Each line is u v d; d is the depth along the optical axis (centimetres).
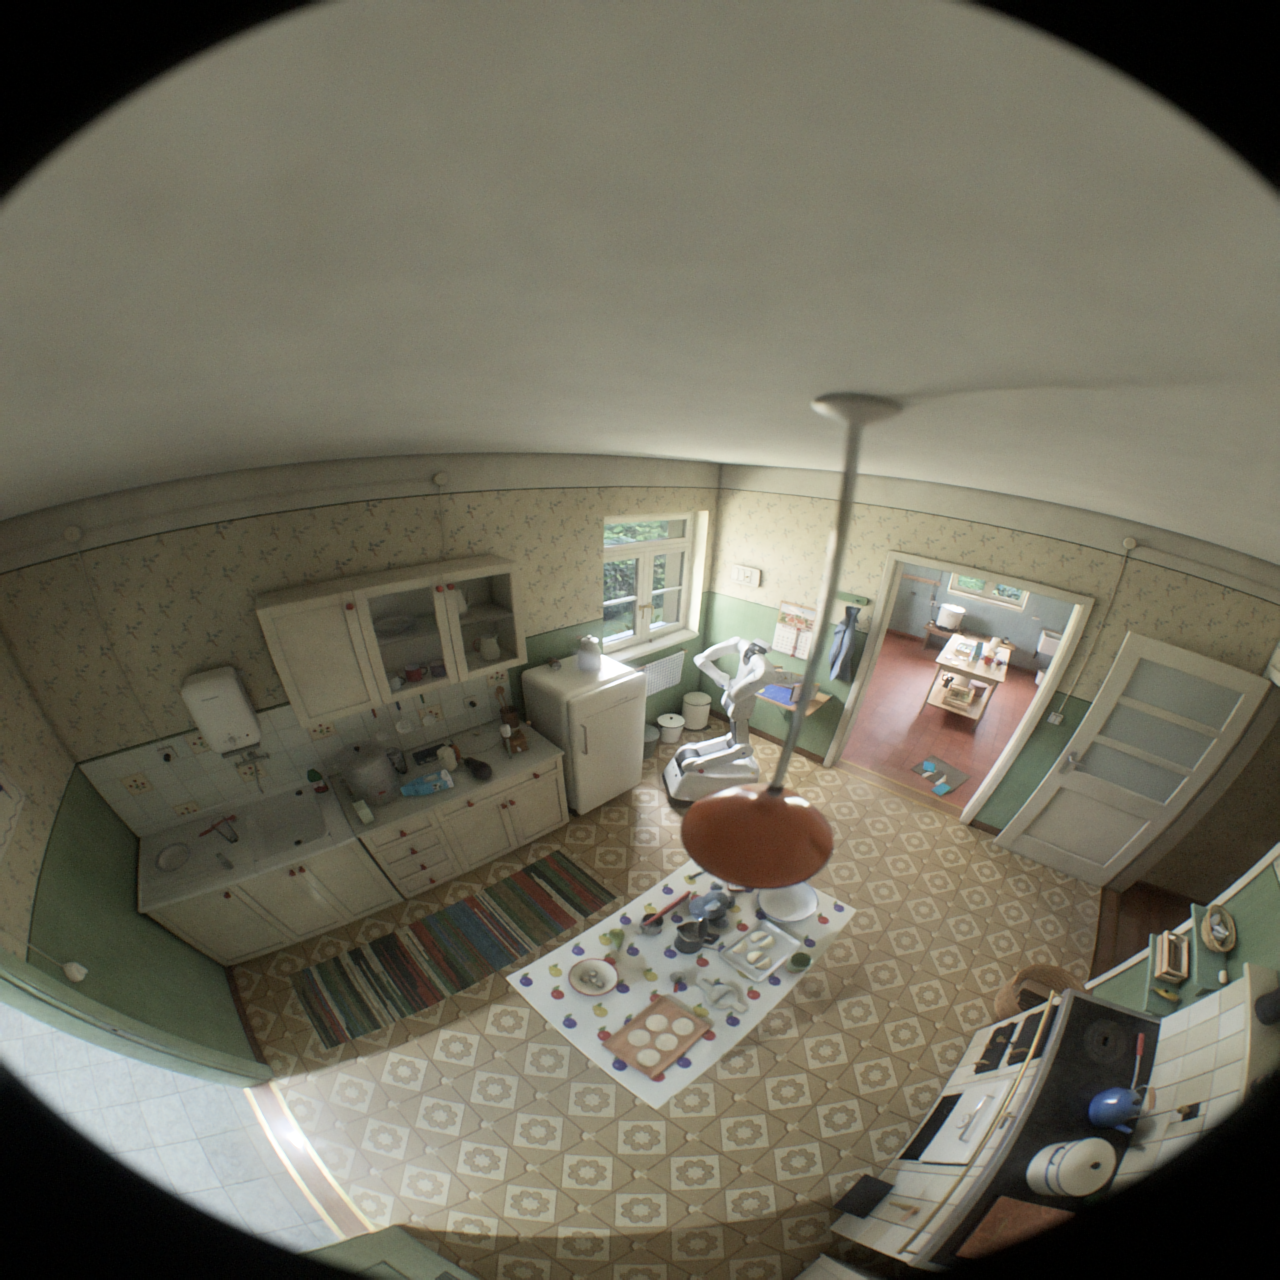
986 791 249.2
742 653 278.7
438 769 219.1
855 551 281.9
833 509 283.0
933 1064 97.4
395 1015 127.6
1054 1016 69.6
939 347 23.5
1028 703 440.4
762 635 359.5
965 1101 58.7
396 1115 73.1
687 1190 50.7
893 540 260.4
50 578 80.5
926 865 232.6
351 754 178.8
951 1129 47.2
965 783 311.8
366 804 183.1
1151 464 35.9
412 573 185.8
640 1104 97.0
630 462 272.0
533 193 9.9
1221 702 118.8
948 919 186.4
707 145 6.9
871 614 287.4
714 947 132.9
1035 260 9.0
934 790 306.4
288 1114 53.7
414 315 22.2
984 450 68.6
